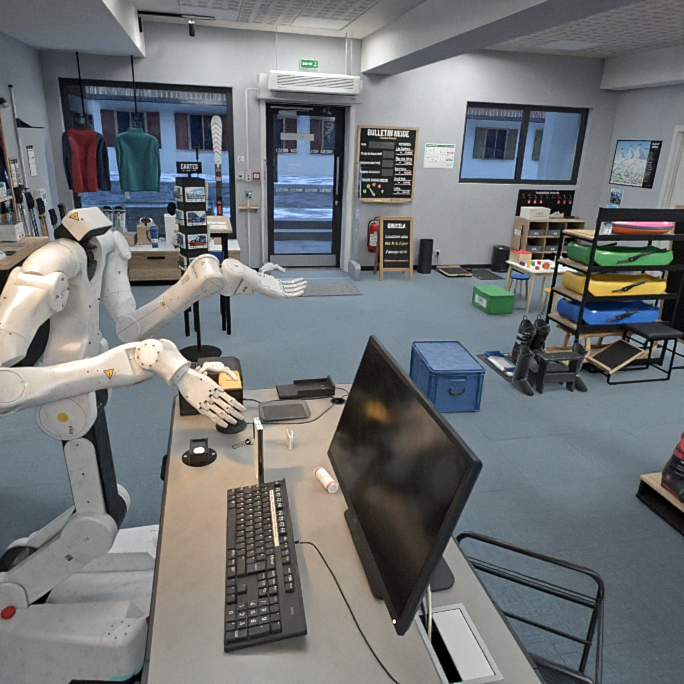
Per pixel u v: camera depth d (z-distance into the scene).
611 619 2.247
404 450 0.995
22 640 1.650
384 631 0.967
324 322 5.724
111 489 1.753
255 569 1.060
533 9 3.487
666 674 2.020
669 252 4.647
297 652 0.921
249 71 6.818
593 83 7.897
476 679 0.885
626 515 2.889
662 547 2.666
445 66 7.342
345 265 7.892
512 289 7.326
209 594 1.030
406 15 5.474
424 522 0.876
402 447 1.005
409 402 1.021
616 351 4.571
